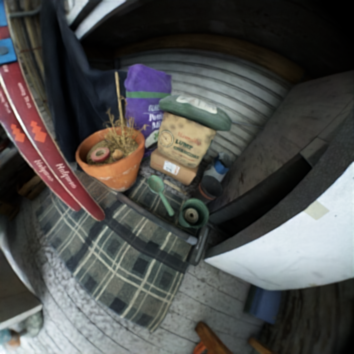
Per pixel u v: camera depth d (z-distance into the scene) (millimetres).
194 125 284
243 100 242
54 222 311
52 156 166
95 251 293
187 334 146
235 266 210
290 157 97
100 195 427
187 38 142
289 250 78
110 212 390
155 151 489
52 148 159
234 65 161
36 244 239
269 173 153
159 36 166
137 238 347
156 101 327
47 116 310
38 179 335
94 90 245
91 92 261
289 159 99
